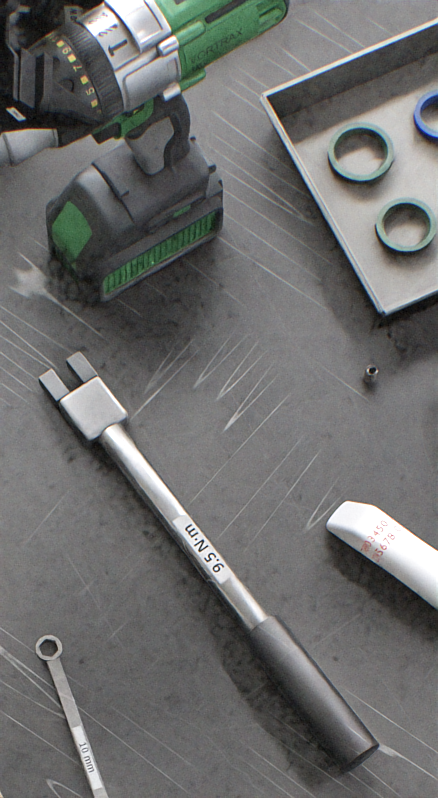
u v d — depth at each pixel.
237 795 1.115
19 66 0.922
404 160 1.221
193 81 1.036
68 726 1.129
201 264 1.207
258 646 1.114
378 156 1.223
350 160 1.223
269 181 1.222
